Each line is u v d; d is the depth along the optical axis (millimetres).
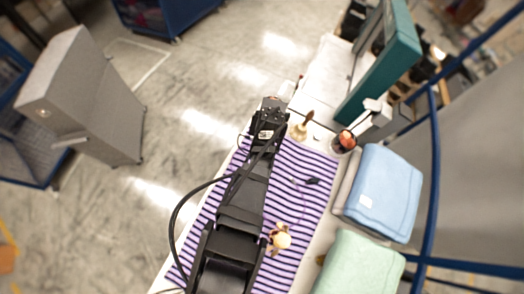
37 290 931
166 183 1490
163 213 1392
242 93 1888
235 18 2476
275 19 2529
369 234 575
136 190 1443
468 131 608
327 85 973
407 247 1352
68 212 1285
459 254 673
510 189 347
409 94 1474
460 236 511
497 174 409
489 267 272
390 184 503
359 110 726
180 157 1586
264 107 416
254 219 227
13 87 688
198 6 2063
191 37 2240
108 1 2867
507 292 1029
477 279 1151
